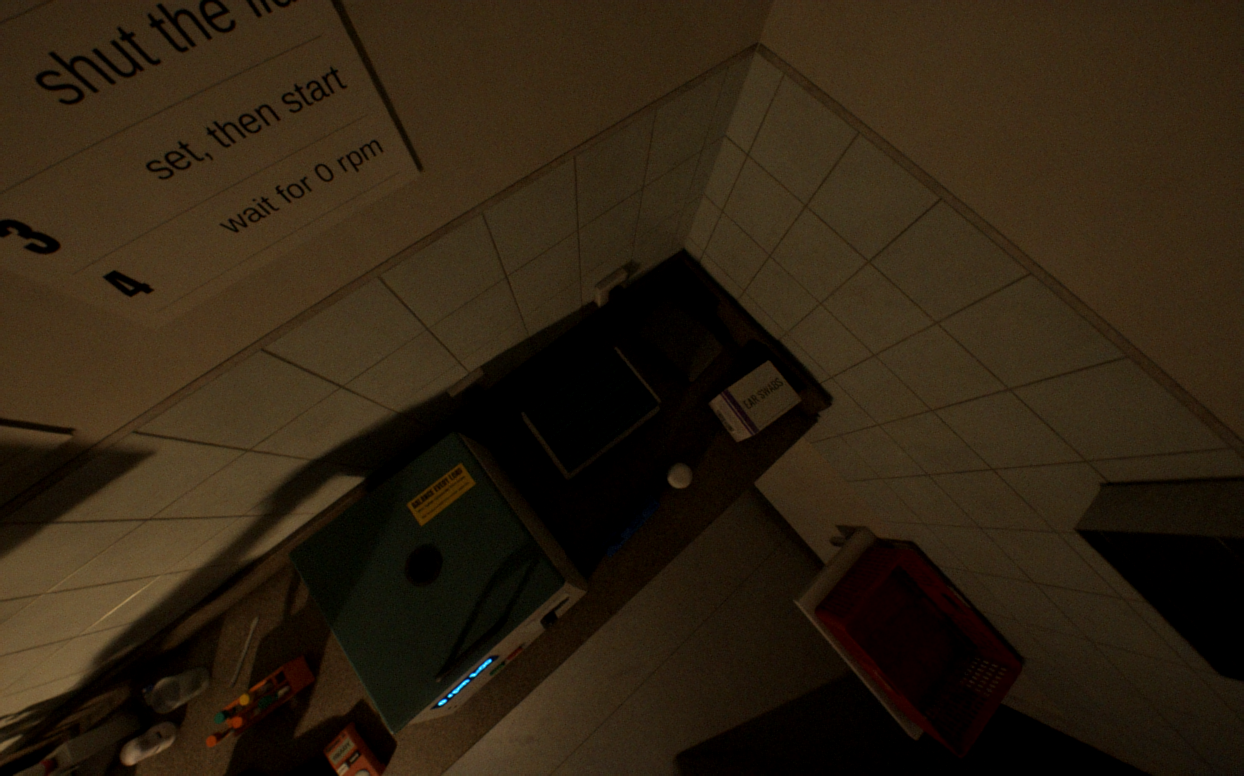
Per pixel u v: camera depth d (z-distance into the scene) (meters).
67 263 0.259
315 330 0.458
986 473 0.745
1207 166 0.339
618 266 0.891
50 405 0.322
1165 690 0.706
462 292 0.589
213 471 0.522
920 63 0.457
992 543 0.842
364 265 0.435
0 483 0.336
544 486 0.973
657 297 1.141
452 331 0.651
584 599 0.903
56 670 0.619
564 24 0.371
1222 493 0.449
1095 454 0.566
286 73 0.263
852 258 0.693
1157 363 0.450
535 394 1.041
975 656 1.089
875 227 0.625
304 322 0.439
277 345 0.437
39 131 0.207
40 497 0.376
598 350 1.085
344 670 0.841
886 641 1.130
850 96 0.538
